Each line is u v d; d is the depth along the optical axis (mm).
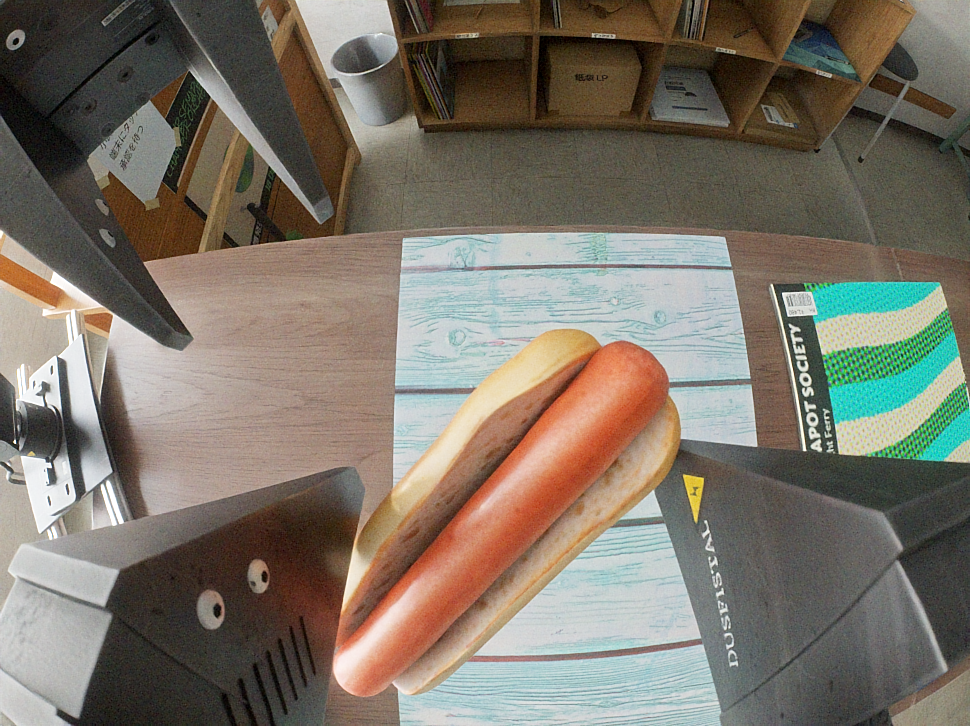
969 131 1346
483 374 414
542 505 97
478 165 1530
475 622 114
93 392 407
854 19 963
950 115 1299
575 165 1513
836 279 423
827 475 53
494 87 1535
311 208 108
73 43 72
